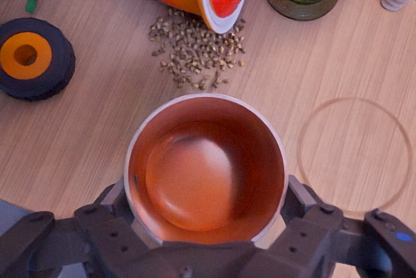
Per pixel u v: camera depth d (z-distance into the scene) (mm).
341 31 237
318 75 231
